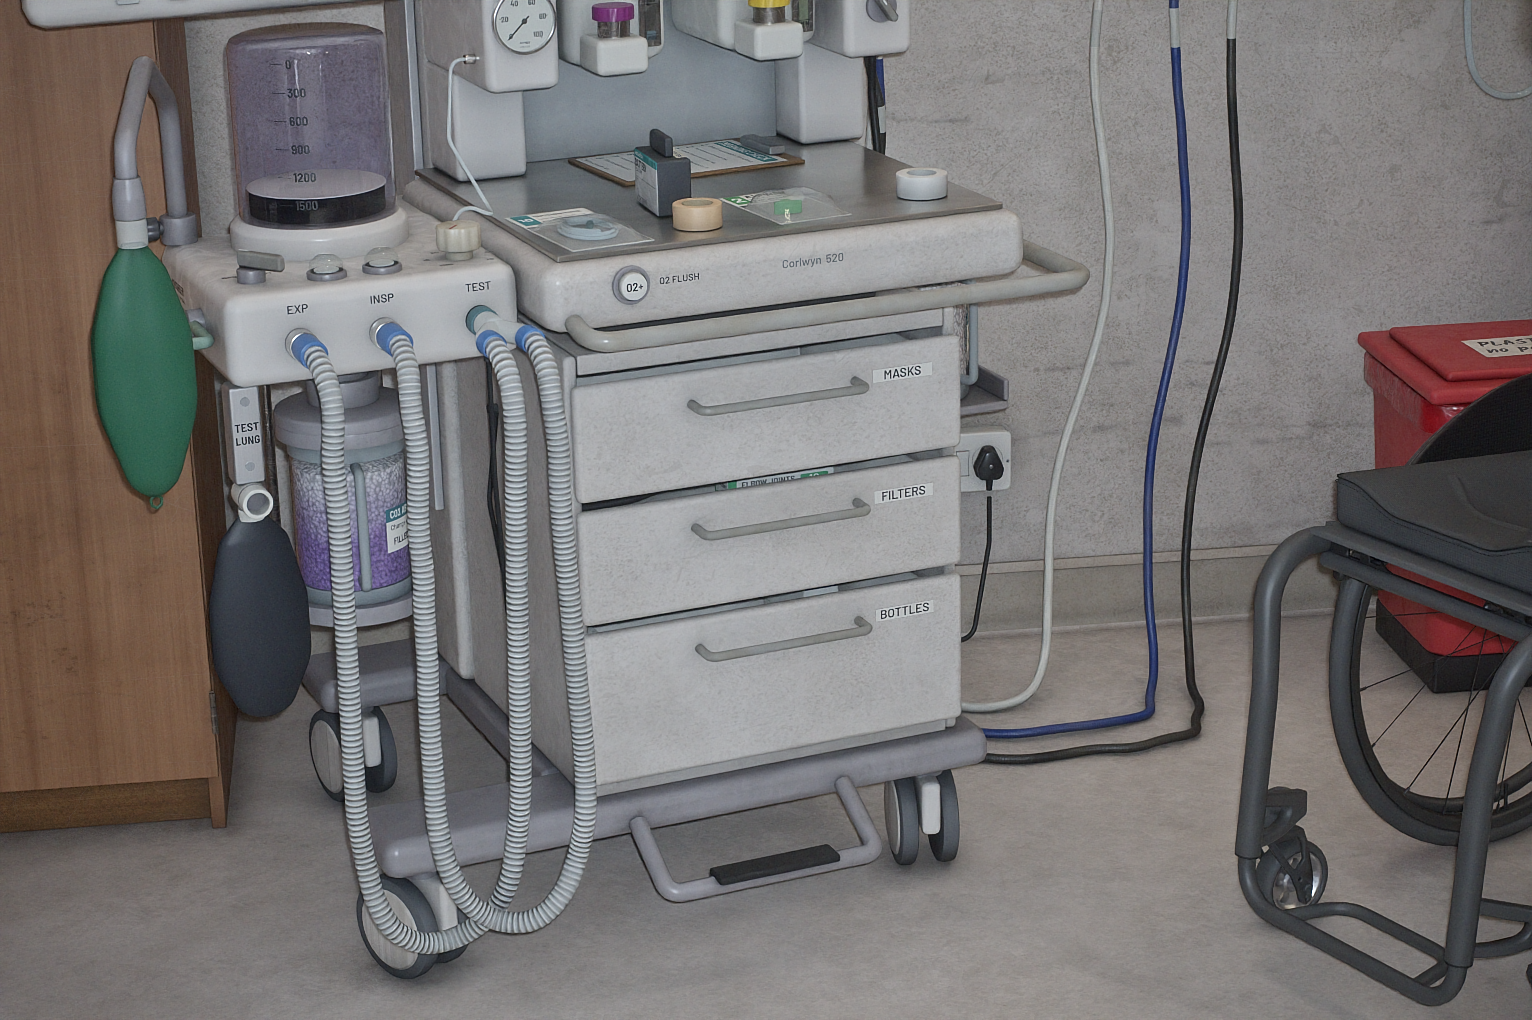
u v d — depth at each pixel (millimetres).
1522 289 4414
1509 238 4387
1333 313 4387
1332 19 4251
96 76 3533
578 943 3529
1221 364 4194
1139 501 4439
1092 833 3788
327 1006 3393
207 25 4050
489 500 3513
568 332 3129
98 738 3786
